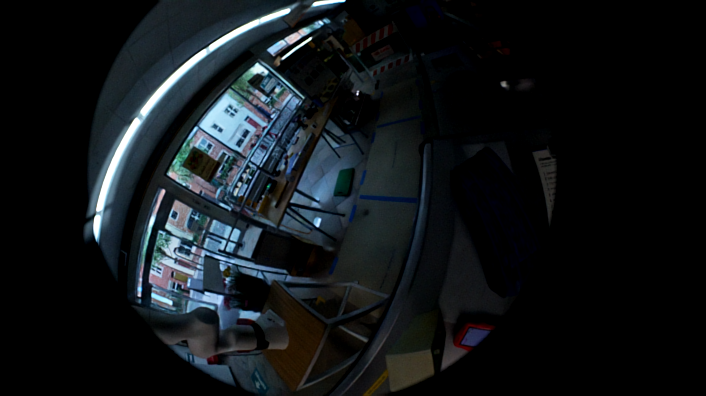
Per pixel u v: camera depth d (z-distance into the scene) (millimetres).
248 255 2709
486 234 128
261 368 737
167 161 2249
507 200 106
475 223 167
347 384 113
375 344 187
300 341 308
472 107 310
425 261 269
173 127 2322
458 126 359
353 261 1207
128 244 1210
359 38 2883
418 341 87
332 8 5891
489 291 109
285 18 2388
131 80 591
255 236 2921
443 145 382
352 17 2570
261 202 1407
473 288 143
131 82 608
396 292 271
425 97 1554
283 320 410
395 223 1141
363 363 156
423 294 221
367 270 1064
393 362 68
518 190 97
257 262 1118
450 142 365
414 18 860
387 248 1064
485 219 135
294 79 1845
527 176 134
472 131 312
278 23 3470
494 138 243
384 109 2068
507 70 204
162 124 1930
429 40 703
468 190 176
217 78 2988
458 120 365
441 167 360
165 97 1555
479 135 288
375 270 1017
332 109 1513
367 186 1590
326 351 708
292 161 1436
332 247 1468
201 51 1358
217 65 2657
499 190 123
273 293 545
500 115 234
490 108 270
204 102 2833
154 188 1985
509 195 106
